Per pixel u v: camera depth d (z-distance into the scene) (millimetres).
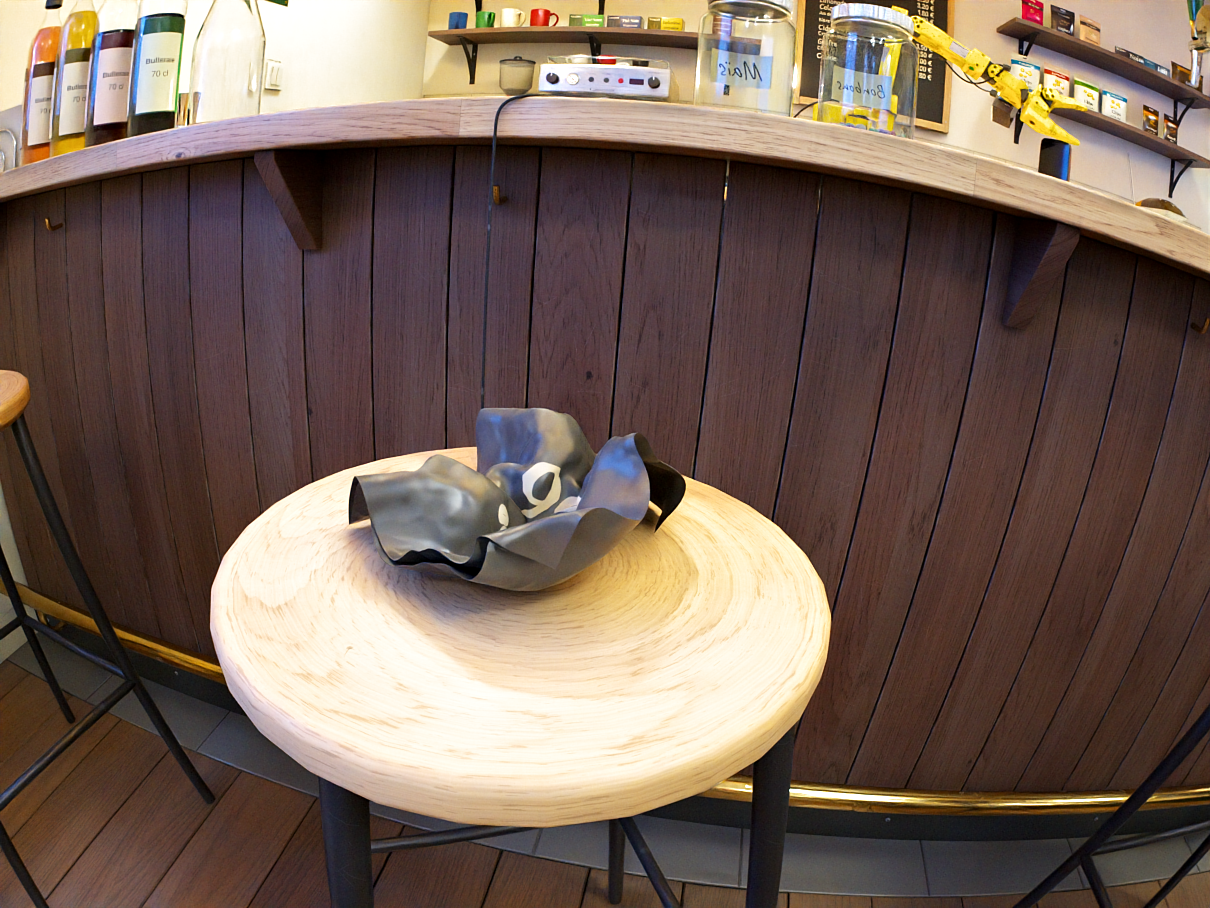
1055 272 576
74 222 814
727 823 1010
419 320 791
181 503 965
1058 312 659
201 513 964
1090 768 873
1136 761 855
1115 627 779
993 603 800
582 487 403
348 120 595
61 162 653
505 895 869
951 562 790
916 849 955
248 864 838
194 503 959
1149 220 491
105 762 940
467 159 710
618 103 555
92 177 681
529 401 807
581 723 265
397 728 251
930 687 861
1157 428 673
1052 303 653
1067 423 698
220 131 614
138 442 939
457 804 232
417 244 757
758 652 314
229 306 825
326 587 335
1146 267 607
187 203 778
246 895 788
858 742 914
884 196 651
